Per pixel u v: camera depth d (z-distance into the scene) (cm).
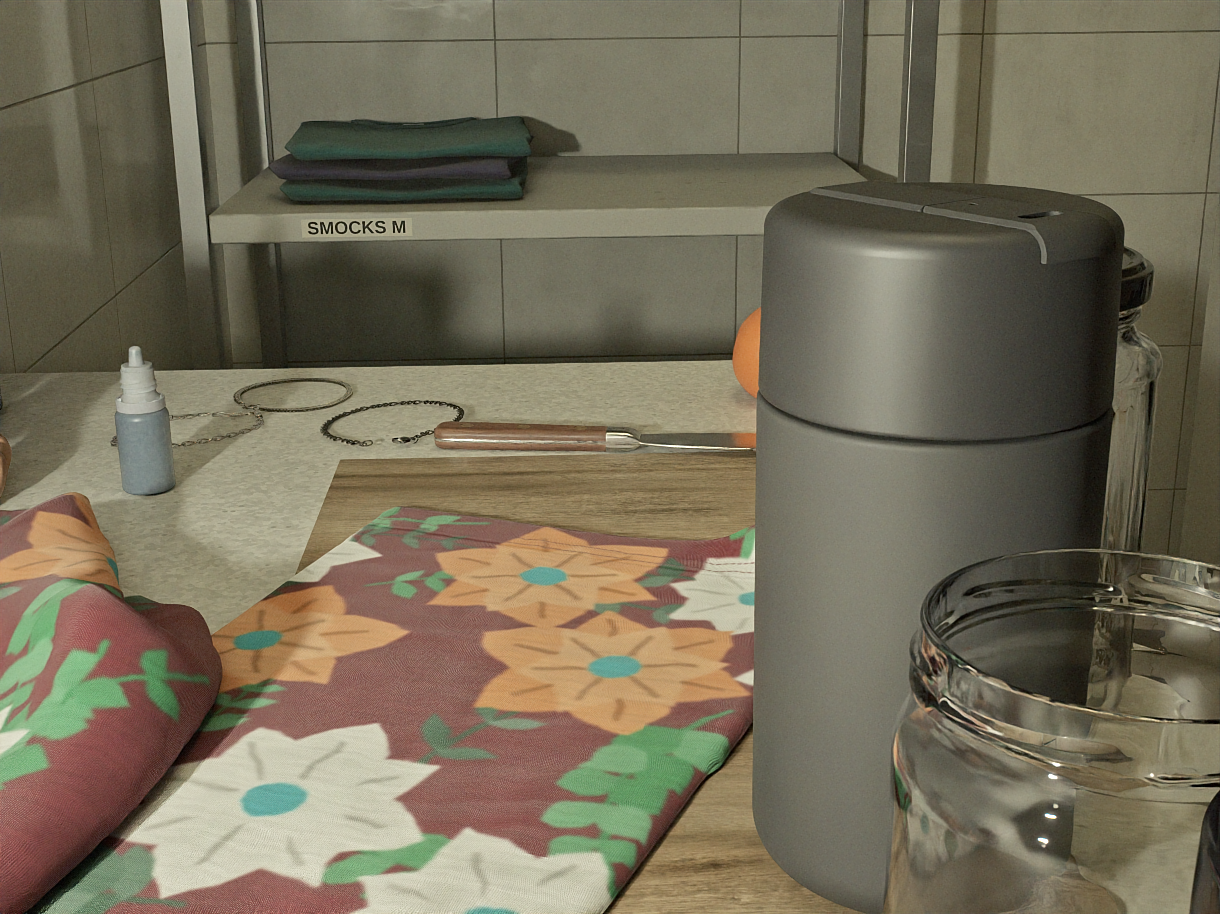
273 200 167.7
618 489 67.0
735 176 181.0
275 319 201.6
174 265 175.9
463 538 60.6
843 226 33.0
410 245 202.9
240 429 76.1
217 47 194.5
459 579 56.7
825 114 199.6
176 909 37.6
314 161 166.1
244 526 63.6
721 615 53.5
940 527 33.5
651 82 197.6
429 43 195.2
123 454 66.7
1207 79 199.9
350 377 84.9
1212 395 174.4
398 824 41.1
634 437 71.7
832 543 34.6
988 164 202.2
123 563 60.0
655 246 204.0
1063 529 34.3
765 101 198.8
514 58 196.1
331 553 59.2
